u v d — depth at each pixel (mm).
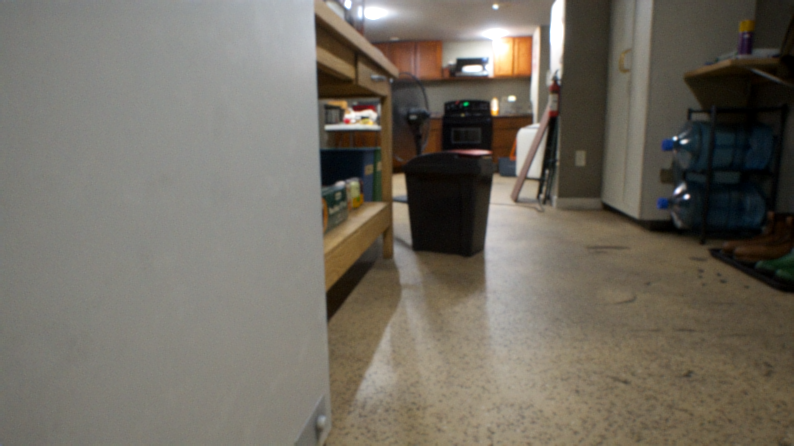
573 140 3775
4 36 265
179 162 432
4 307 268
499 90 8052
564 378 1165
